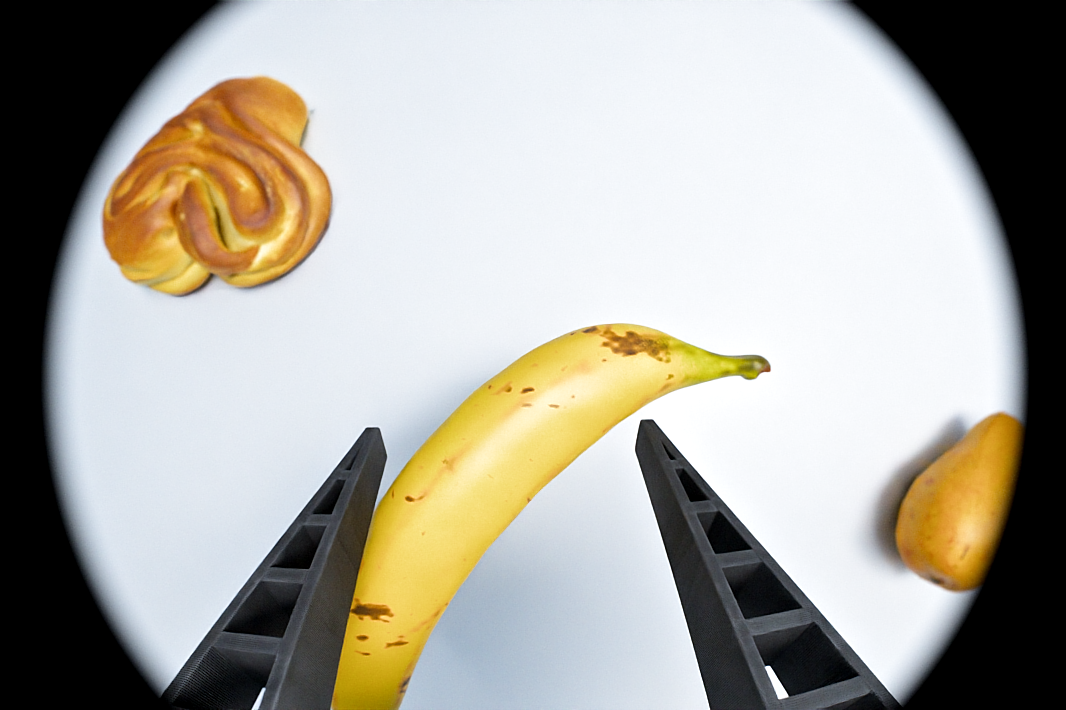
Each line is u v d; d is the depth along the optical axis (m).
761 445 0.214
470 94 0.229
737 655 0.062
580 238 0.222
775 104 0.224
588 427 0.106
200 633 0.216
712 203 0.221
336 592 0.079
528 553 0.214
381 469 0.115
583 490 0.215
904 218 0.218
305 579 0.072
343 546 0.085
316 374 0.222
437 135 0.228
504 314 0.221
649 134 0.224
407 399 0.220
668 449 0.107
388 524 0.101
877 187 0.219
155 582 0.219
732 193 0.221
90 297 0.231
